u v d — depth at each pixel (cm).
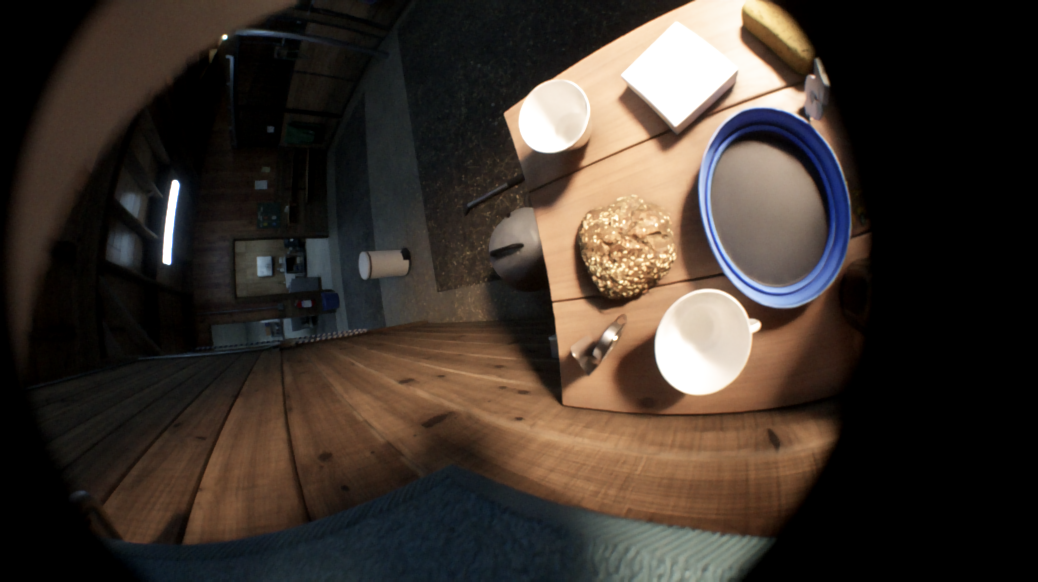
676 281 19.3
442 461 24.4
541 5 97.5
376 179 304.2
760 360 10.3
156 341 194.0
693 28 10.0
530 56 115.5
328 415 40.8
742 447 7.6
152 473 11.7
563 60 99.7
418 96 217.7
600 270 23.9
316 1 187.0
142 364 75.3
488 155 155.0
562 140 28.1
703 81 11.2
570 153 28.5
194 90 248.2
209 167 394.7
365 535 5.8
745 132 9.8
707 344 15.4
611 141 23.6
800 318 6.6
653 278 20.0
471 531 5.6
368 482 21.0
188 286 345.4
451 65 174.3
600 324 27.0
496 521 5.8
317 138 483.6
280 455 25.1
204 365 89.1
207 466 18.3
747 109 8.0
